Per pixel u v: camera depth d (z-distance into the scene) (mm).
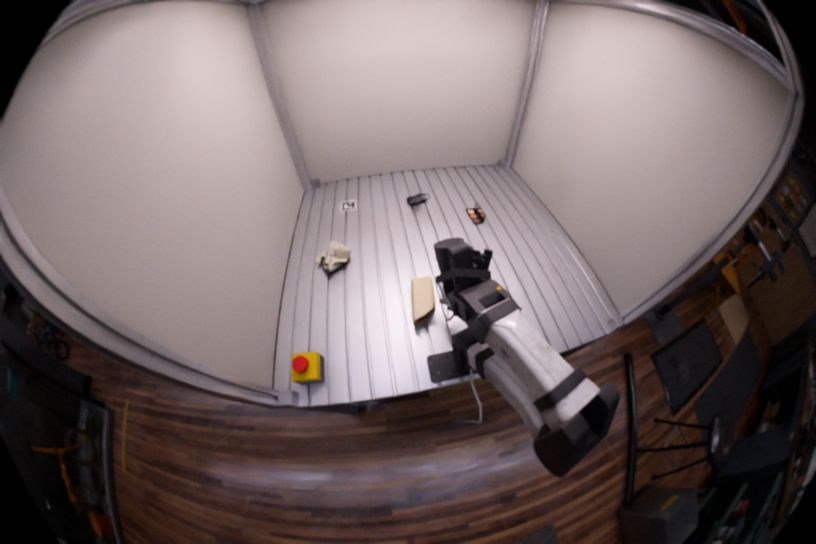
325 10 438
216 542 527
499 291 339
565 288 664
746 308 1256
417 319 561
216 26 243
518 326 288
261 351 492
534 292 658
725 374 924
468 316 343
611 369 1170
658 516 388
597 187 610
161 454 768
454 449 995
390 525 766
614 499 701
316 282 687
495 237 808
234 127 430
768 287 972
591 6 300
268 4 355
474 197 931
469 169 1073
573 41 449
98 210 118
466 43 610
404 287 674
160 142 212
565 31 452
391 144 935
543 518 731
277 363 537
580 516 693
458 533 734
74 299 75
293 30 466
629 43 280
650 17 168
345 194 956
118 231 155
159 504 533
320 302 646
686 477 597
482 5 482
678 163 316
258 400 380
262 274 563
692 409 876
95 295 116
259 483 829
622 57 327
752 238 497
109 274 141
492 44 614
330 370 533
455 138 959
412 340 580
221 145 387
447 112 849
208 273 351
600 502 714
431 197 929
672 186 352
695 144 251
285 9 393
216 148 370
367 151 940
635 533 454
